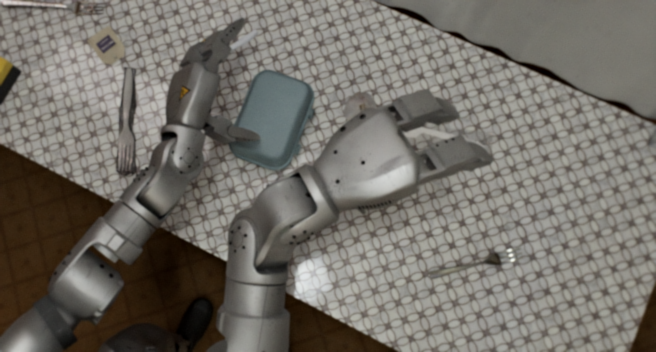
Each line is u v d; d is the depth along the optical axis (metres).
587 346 0.896
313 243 0.946
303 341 1.664
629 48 0.824
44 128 1.006
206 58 0.777
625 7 0.757
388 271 0.932
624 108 1.222
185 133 0.742
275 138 0.918
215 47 0.771
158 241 1.741
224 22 1.035
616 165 0.953
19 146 1.001
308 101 0.942
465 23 0.974
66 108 1.012
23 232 1.763
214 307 1.694
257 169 0.976
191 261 1.725
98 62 1.028
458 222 0.944
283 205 0.531
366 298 0.924
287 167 0.974
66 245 1.750
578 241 0.930
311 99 0.957
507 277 0.922
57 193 1.785
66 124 1.006
